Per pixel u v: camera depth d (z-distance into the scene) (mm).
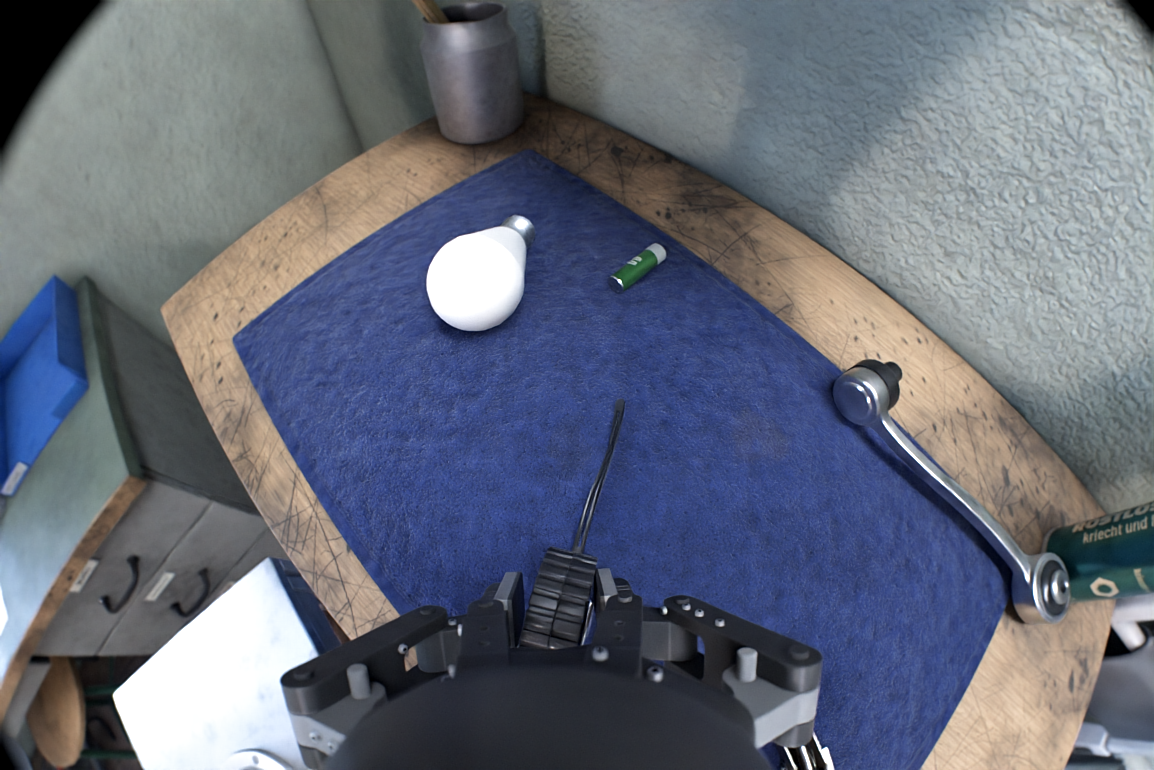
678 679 87
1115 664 246
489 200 315
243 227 711
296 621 329
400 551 214
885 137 227
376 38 466
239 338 256
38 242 334
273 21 450
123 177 422
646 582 218
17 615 247
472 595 209
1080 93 116
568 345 267
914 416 273
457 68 275
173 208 548
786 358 276
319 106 660
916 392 281
